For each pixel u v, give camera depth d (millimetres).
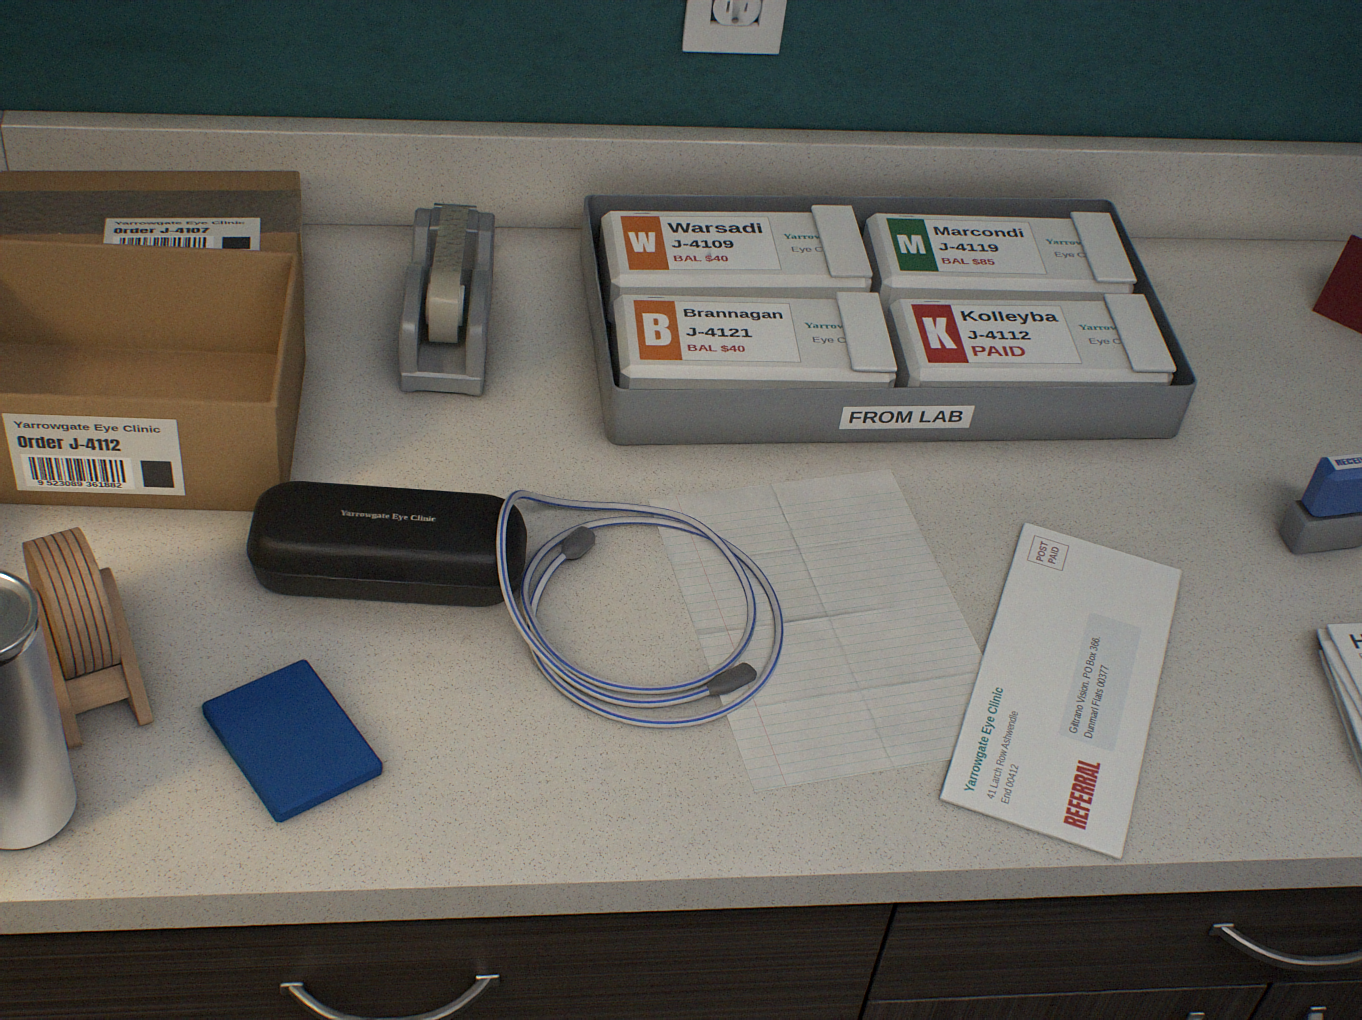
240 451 1147
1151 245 1481
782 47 1356
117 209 1327
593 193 1401
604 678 1117
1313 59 1410
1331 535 1242
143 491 1166
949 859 1049
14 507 1167
